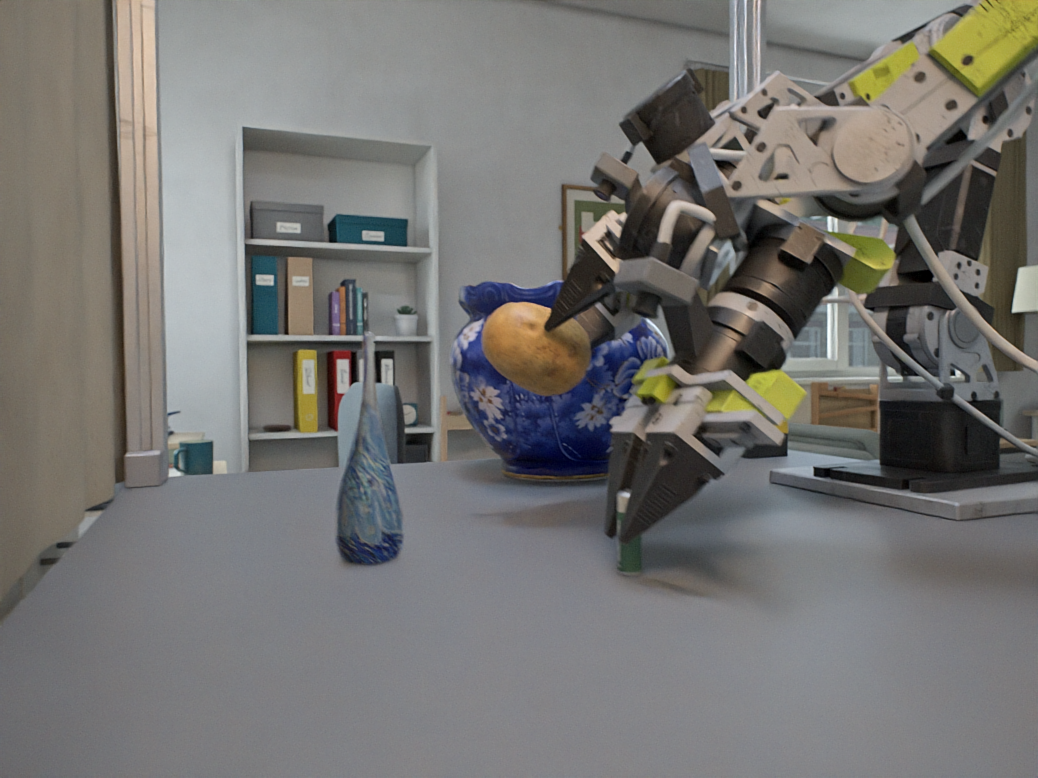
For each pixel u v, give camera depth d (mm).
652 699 284
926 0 3613
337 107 3245
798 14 3745
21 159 476
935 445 701
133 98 846
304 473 916
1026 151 4709
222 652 336
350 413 1912
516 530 582
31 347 510
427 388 3211
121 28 836
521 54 3552
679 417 417
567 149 3651
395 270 3321
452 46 3427
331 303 2991
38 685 302
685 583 436
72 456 604
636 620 373
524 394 781
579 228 3673
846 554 499
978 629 356
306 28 3190
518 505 689
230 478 879
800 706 277
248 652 335
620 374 784
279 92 3156
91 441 704
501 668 315
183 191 3030
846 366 4494
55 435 562
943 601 398
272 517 643
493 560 492
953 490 657
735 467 934
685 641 344
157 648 341
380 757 243
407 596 416
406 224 3066
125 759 244
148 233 851
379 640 349
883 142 428
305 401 2909
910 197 452
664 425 429
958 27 419
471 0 3456
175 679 307
